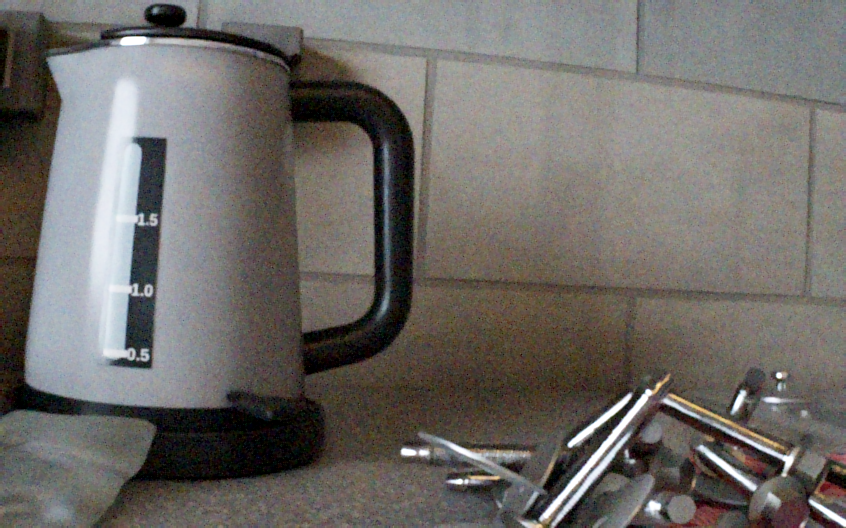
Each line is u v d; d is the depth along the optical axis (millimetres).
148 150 433
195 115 440
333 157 779
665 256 841
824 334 879
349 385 781
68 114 460
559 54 818
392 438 556
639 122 834
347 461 485
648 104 836
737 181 856
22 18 677
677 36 841
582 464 320
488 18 804
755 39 859
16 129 726
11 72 676
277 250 469
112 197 433
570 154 821
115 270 427
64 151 456
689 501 276
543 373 819
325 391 738
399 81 789
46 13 728
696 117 846
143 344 424
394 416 637
